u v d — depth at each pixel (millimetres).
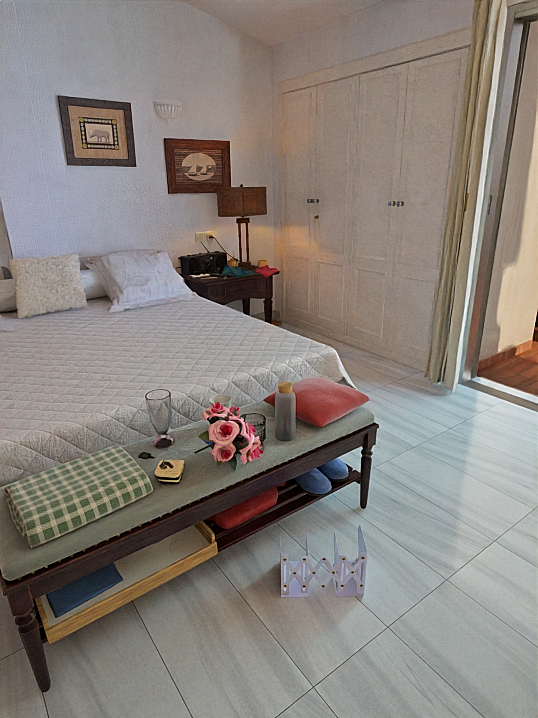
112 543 1220
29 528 1116
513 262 3148
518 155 2822
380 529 1804
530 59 2623
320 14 3190
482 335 3037
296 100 3712
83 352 2199
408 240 3138
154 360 2084
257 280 3831
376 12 2953
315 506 1938
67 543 1156
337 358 2162
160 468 1374
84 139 3197
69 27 2979
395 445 2370
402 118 2967
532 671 1277
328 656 1327
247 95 3822
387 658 1318
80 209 3319
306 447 1580
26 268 2805
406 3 2776
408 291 3233
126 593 1329
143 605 1498
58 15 2928
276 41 3722
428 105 2802
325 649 1347
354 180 3405
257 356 2108
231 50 3639
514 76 2468
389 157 3113
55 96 3039
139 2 3172
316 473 1815
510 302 3280
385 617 1442
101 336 2426
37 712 1199
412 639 1371
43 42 2921
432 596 1511
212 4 3305
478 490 2018
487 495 1986
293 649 1349
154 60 3331
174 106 3414
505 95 2468
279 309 4560
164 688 1251
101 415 1596
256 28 3557
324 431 1637
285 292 4409
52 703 1220
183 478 1391
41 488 1247
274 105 3947
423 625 1414
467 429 2508
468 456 2265
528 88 2690
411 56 2811
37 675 1216
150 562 1442
